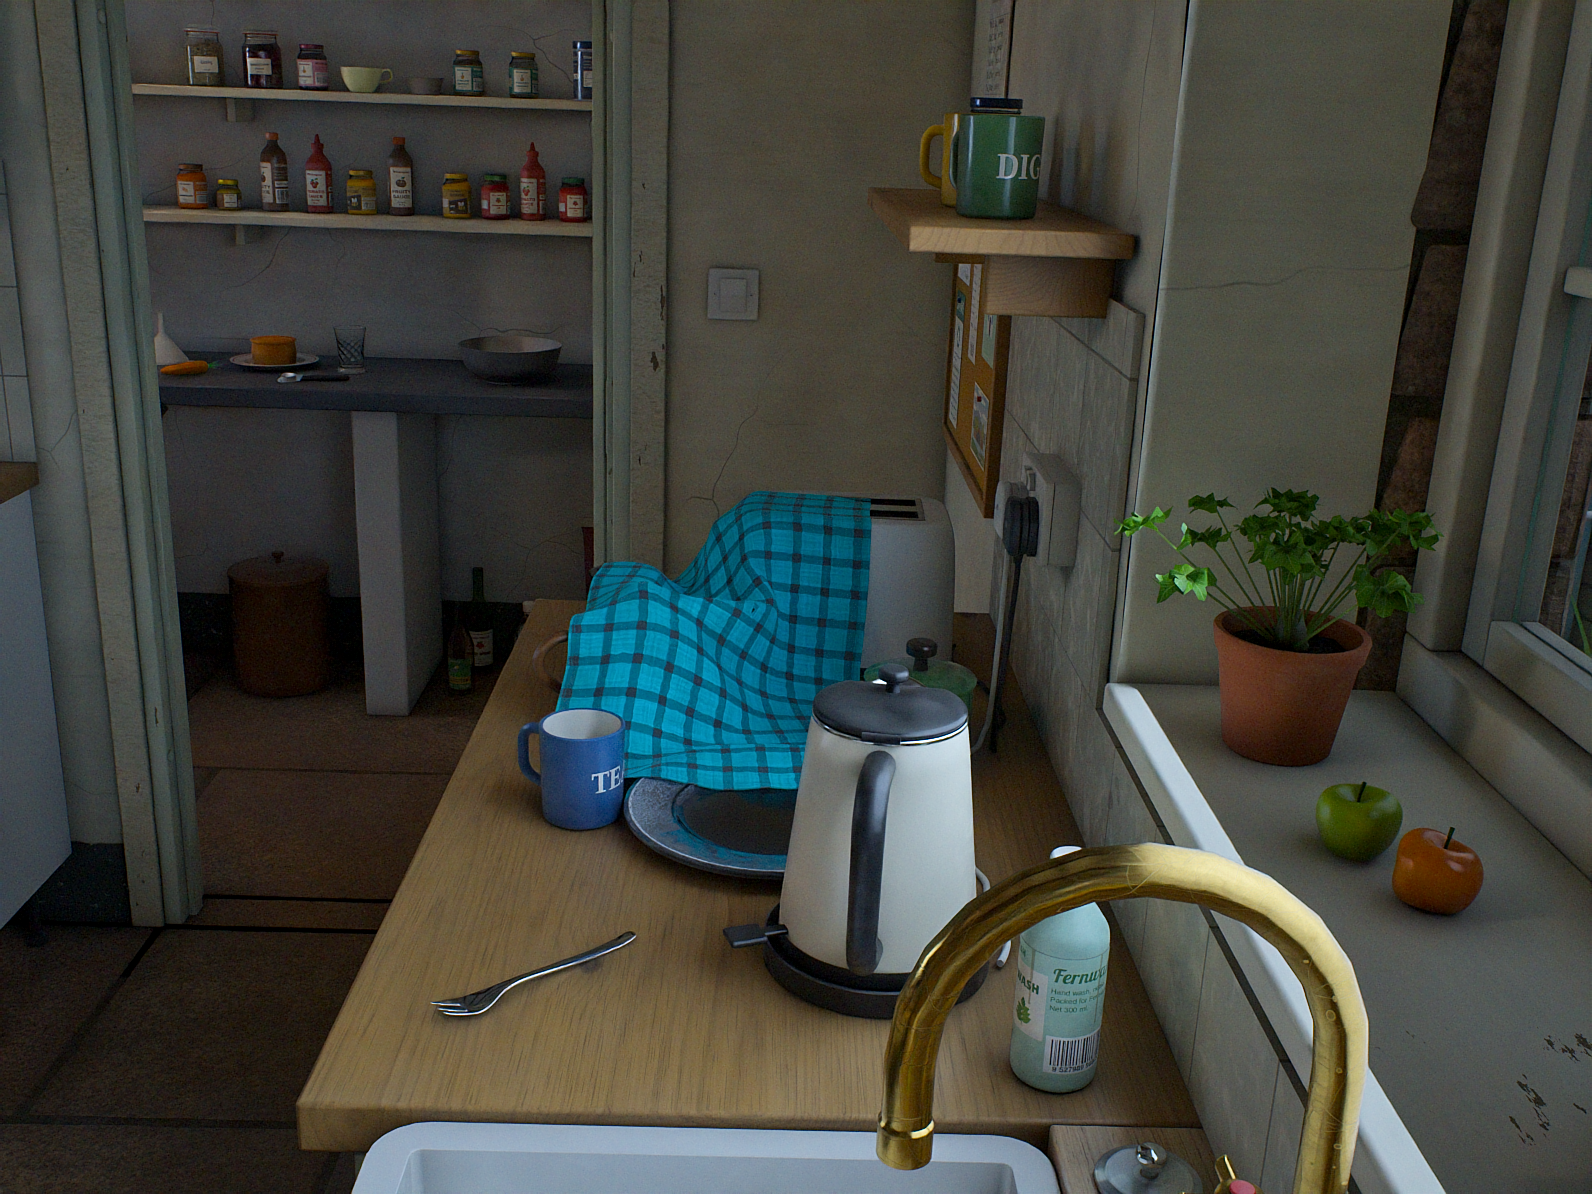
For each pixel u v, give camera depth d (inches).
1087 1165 39.50
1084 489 58.83
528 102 147.69
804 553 70.19
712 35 98.81
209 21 154.22
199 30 149.43
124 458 106.66
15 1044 102.49
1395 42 47.83
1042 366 68.62
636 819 55.48
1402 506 52.49
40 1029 104.18
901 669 46.29
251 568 160.28
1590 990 35.79
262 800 138.58
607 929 49.79
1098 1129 40.92
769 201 101.87
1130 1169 38.93
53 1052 101.83
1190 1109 41.88
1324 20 47.62
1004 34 84.03
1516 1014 34.71
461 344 153.35
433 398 145.94
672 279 103.43
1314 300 50.27
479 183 159.23
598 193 106.79
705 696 64.86
